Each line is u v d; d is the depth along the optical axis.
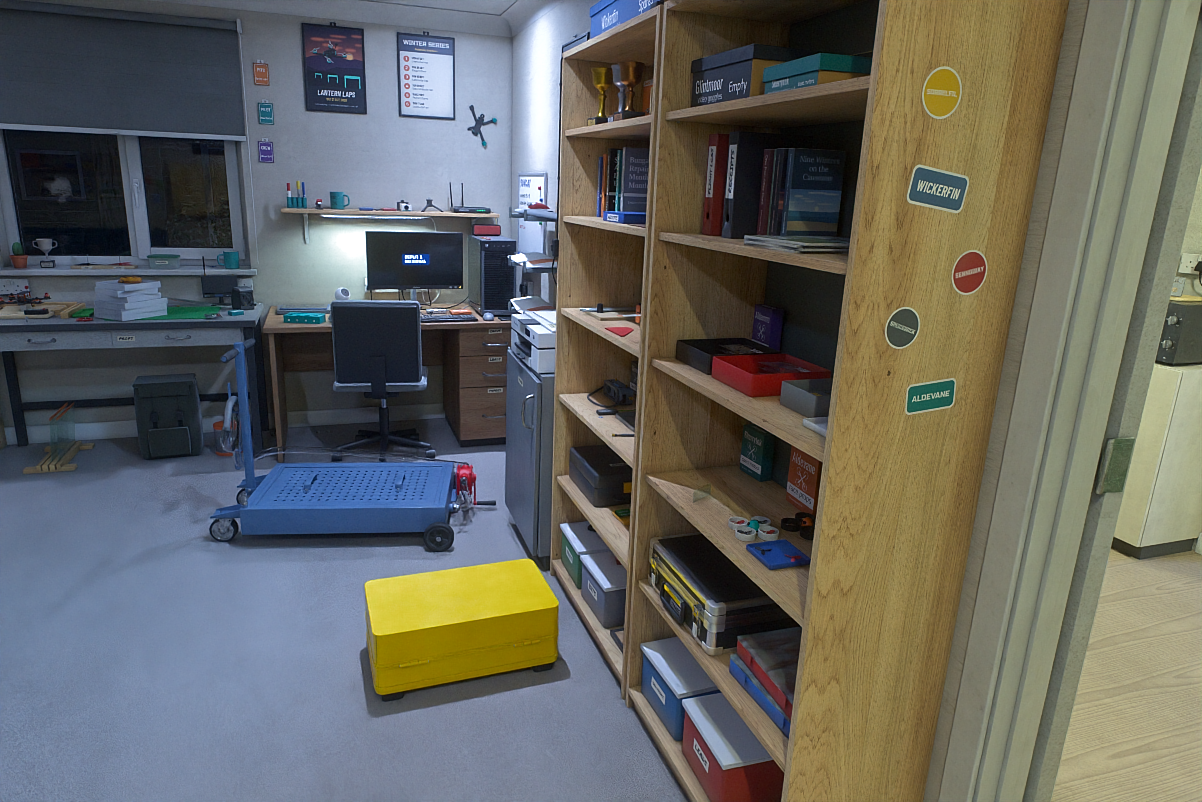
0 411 4.119
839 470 1.287
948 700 1.511
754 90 1.575
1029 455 1.288
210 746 2.052
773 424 1.458
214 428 4.115
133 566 2.962
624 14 2.128
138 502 3.530
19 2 3.678
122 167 4.184
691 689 2.003
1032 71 1.203
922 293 1.247
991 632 1.384
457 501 3.676
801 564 1.590
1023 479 1.302
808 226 1.649
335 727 2.140
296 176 4.320
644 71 2.607
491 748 2.084
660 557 2.056
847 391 1.249
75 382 4.228
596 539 2.831
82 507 3.456
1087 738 2.211
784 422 1.473
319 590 2.842
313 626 2.614
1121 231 1.180
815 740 1.440
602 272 2.748
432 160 4.535
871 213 1.174
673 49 1.795
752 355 1.826
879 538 1.358
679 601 1.924
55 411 4.233
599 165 2.603
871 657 1.430
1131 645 2.688
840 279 1.745
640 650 2.225
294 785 1.932
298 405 4.652
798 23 1.843
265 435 4.495
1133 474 3.294
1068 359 1.228
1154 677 2.510
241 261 4.500
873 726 1.482
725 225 1.760
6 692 2.230
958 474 1.380
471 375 4.267
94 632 2.533
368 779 1.960
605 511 2.602
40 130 3.860
